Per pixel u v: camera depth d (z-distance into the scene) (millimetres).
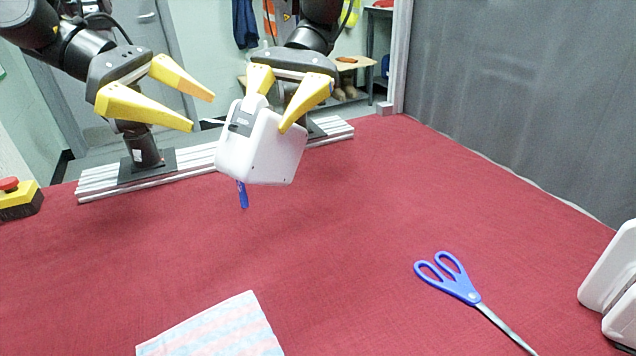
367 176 811
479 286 527
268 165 450
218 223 691
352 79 3642
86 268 605
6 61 2226
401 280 545
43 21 339
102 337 488
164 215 724
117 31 2662
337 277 557
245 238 649
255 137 403
